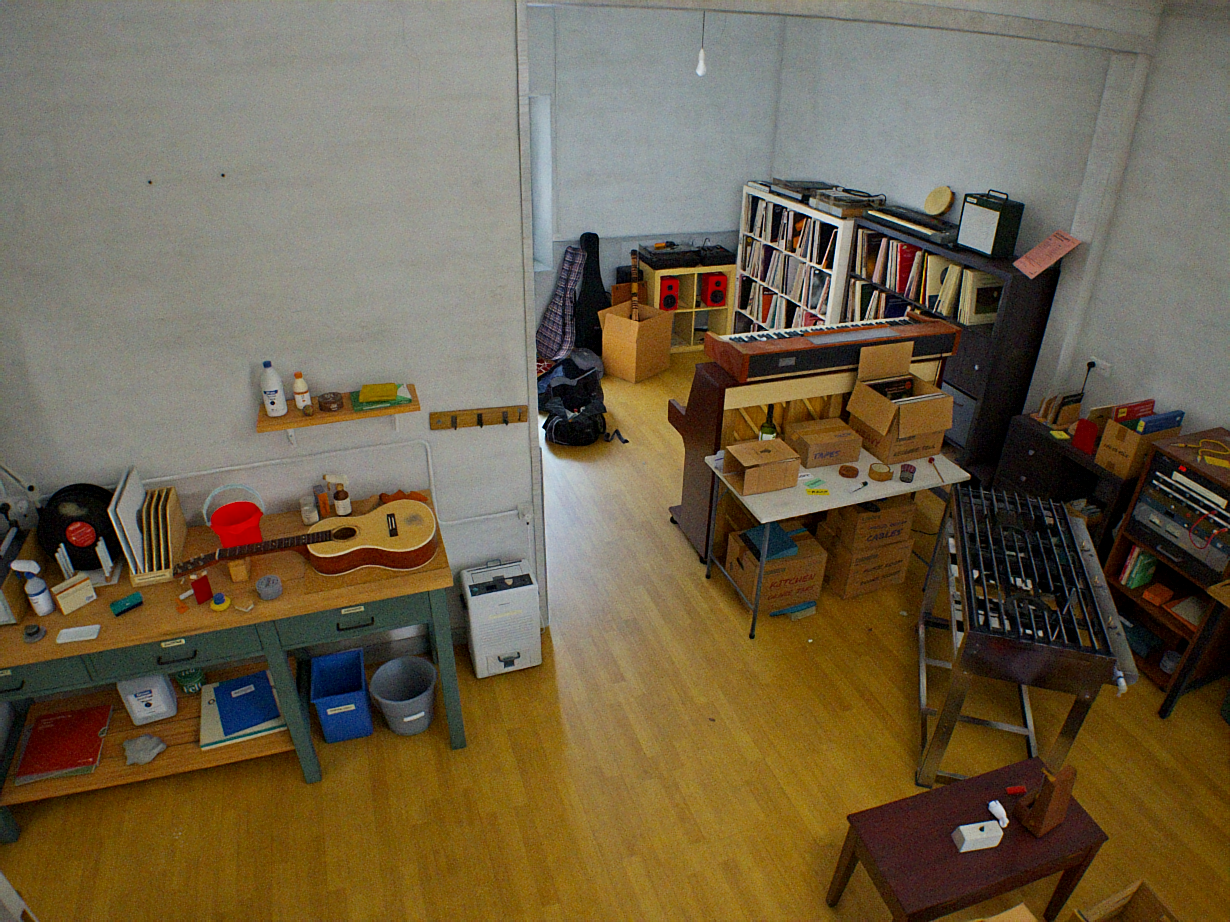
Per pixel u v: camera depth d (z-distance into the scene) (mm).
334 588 2560
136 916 2346
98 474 2658
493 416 3096
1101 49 3644
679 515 4445
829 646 3645
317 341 2730
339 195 2524
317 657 3128
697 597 3957
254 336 2641
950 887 2061
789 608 3785
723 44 6213
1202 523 3045
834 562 3968
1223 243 3254
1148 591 3392
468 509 3288
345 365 2809
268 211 2466
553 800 2867
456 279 2804
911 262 4918
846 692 3382
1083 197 3823
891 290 5004
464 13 2388
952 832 2221
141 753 2660
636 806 2852
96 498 2520
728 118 6539
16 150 2103
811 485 3537
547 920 2445
